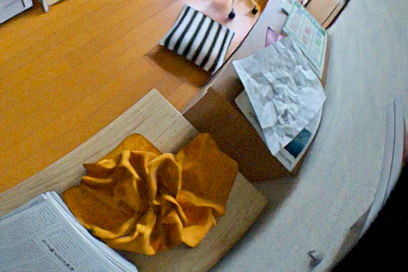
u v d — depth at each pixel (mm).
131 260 201
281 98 319
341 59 313
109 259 159
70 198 276
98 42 1454
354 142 117
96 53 1401
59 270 137
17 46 1410
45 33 1485
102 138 348
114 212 263
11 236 164
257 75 353
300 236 82
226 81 364
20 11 1552
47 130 1084
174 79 1301
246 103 324
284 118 292
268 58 379
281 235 120
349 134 143
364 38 216
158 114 377
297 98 312
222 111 368
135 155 317
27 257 145
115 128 360
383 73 103
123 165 288
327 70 375
